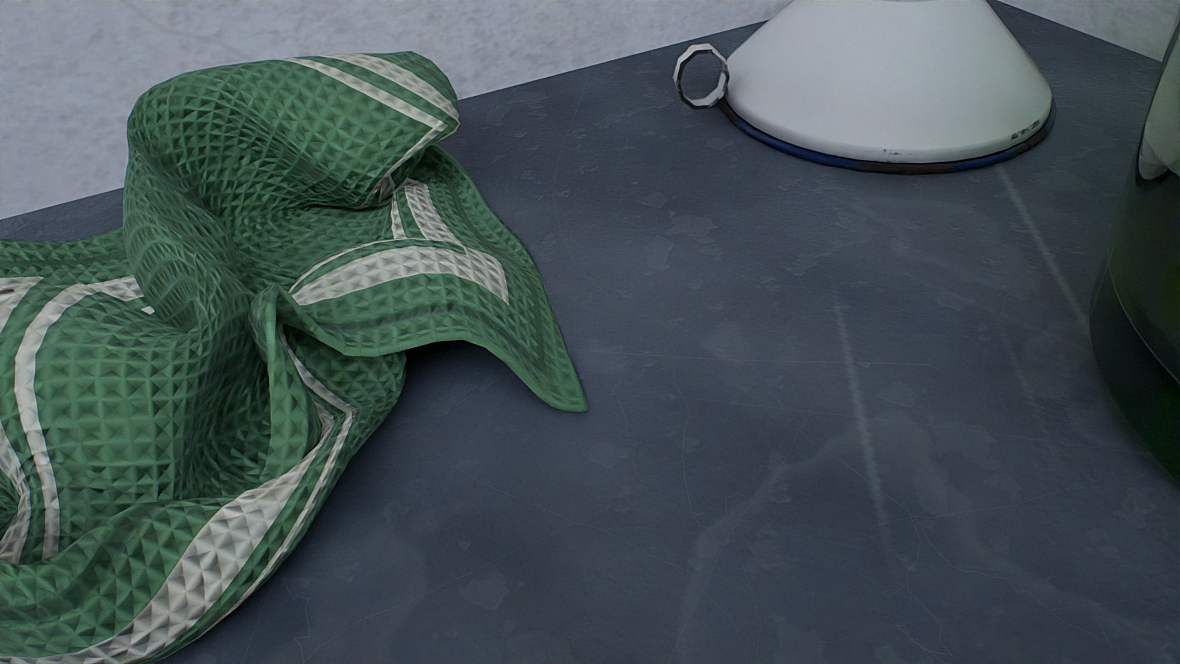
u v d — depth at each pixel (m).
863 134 0.363
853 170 0.366
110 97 0.358
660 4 0.459
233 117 0.304
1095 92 0.414
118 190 0.368
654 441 0.257
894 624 0.212
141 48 0.355
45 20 0.336
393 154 0.309
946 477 0.245
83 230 0.347
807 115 0.372
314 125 0.302
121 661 0.191
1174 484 0.241
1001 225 0.335
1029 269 0.314
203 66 0.369
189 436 0.217
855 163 0.364
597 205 0.351
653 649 0.208
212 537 0.203
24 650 0.182
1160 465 0.246
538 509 0.240
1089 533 0.230
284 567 0.228
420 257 0.265
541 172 0.371
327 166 0.306
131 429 0.205
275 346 0.223
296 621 0.216
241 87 0.299
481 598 0.220
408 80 0.322
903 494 0.241
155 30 0.355
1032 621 0.211
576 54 0.449
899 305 0.301
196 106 0.301
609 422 0.263
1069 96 0.412
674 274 0.316
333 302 0.259
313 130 0.301
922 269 0.315
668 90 0.425
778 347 0.286
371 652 0.209
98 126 0.360
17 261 0.301
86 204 0.361
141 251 0.260
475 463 0.252
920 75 0.363
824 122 0.369
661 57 0.454
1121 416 0.260
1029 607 0.214
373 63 0.323
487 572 0.225
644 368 0.280
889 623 0.212
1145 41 0.450
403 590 0.222
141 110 0.297
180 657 0.210
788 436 0.257
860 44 0.368
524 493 0.244
